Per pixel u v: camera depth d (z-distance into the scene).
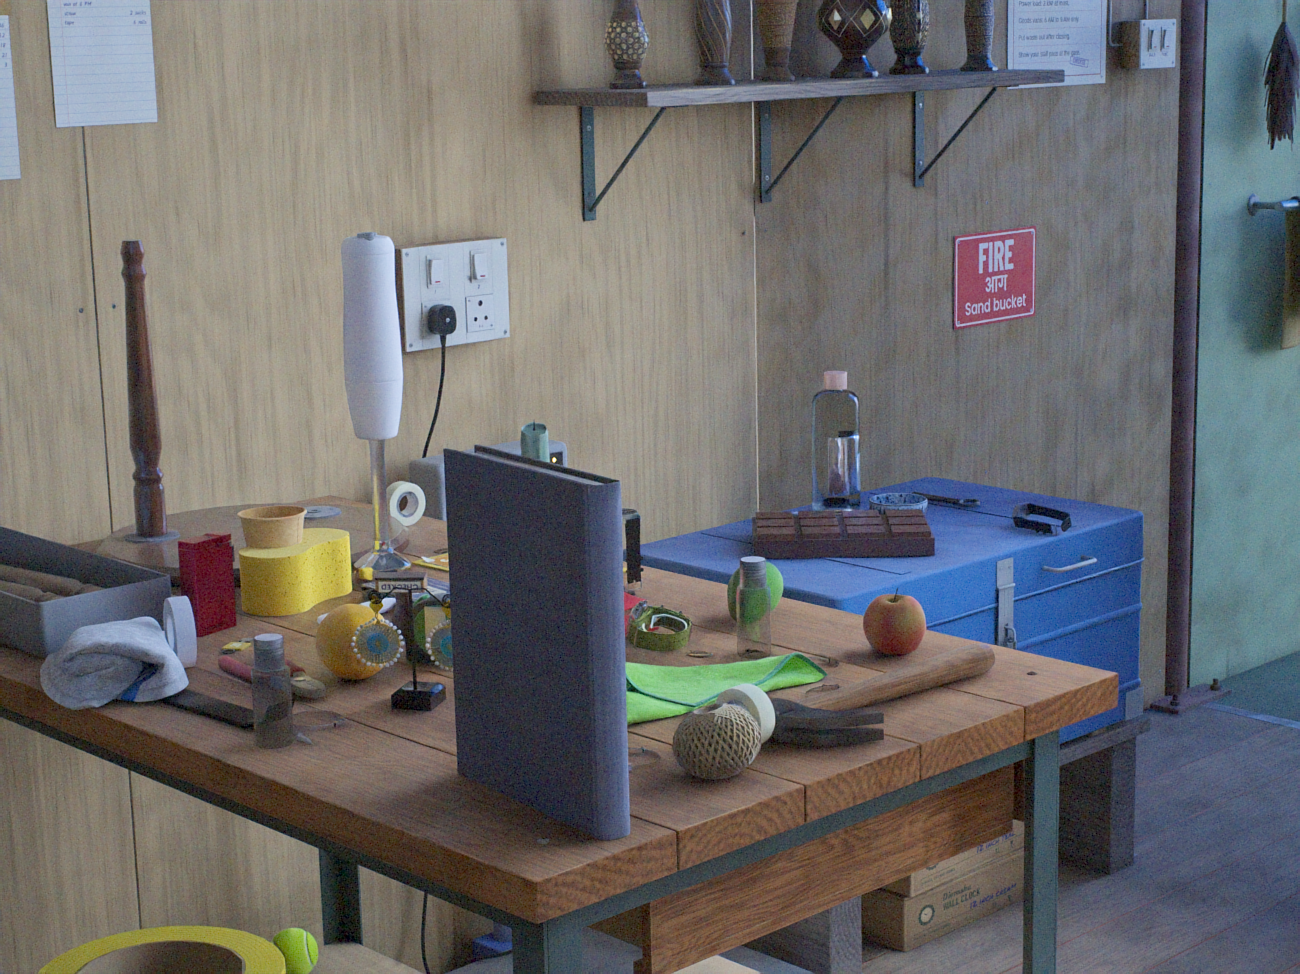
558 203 3.463
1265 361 4.904
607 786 1.801
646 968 1.961
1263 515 4.981
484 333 3.336
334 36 3.142
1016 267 4.258
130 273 2.736
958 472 4.223
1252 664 5.033
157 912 3.133
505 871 1.752
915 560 3.467
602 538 1.762
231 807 2.115
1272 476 4.986
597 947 3.416
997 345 4.253
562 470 1.825
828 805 1.952
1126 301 4.520
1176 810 4.164
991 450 4.283
